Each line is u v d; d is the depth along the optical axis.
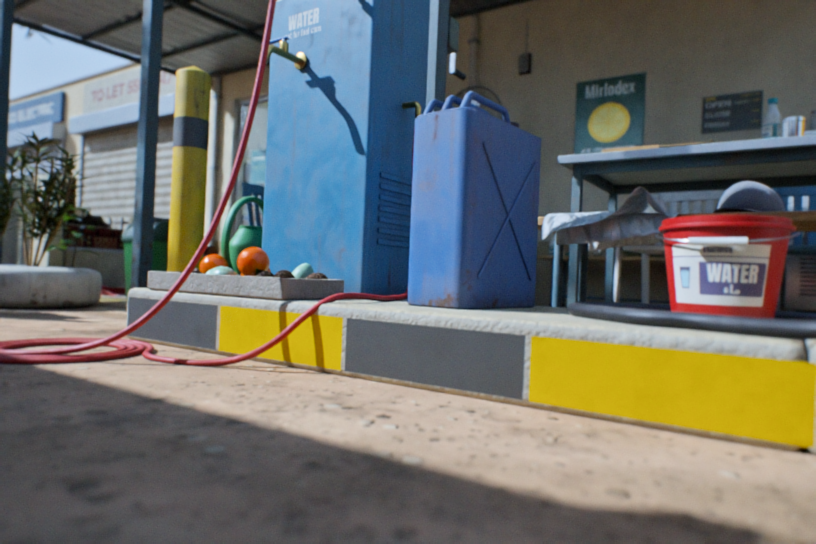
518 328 0.980
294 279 1.325
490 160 1.257
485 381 1.009
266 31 1.330
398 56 1.609
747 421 0.789
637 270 4.920
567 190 5.280
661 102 4.855
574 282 2.422
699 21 4.713
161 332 1.542
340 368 1.193
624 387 0.880
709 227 1.015
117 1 5.778
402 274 1.658
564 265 5.156
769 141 2.008
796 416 0.758
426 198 1.268
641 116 4.937
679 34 4.794
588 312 1.074
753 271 0.997
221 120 8.049
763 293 1.005
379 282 1.566
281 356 1.289
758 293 1.003
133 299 1.620
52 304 2.535
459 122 1.219
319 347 1.227
